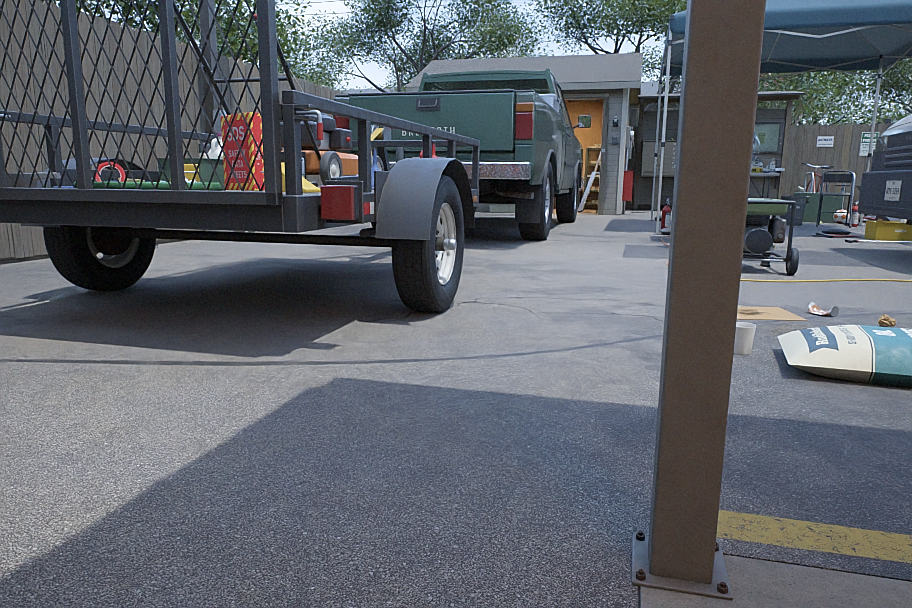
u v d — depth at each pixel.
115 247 3.390
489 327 2.674
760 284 3.901
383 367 2.087
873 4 6.700
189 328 2.598
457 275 3.105
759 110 13.480
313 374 2.004
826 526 1.145
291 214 2.032
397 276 2.727
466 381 1.951
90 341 2.376
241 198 2.018
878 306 3.233
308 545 1.068
